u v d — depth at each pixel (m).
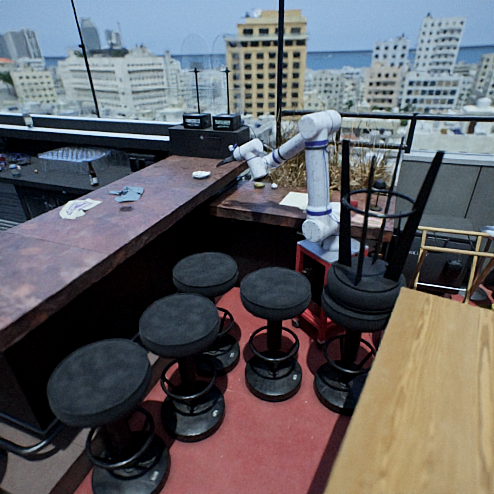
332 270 1.902
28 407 1.772
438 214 3.140
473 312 1.447
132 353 1.555
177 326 1.707
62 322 1.855
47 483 1.667
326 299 1.888
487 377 1.164
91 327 2.063
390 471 0.913
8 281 1.516
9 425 1.931
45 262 1.650
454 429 1.010
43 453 1.790
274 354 2.243
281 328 2.139
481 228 2.962
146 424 1.792
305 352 2.590
